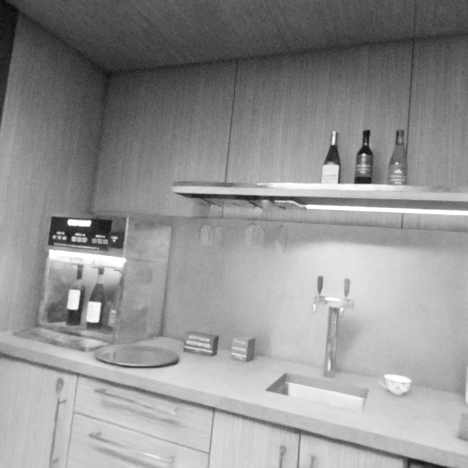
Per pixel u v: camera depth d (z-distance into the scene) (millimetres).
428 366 1699
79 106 2357
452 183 1754
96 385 1545
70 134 2307
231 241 2101
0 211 1936
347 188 1620
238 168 2146
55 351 1676
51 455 1538
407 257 1777
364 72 1953
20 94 1998
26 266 2087
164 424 1420
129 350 1812
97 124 2501
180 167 2282
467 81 1778
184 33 2026
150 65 2408
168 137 2335
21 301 2072
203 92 2282
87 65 2396
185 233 2208
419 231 1771
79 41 2208
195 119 2281
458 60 1802
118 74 2530
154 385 1429
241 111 2178
